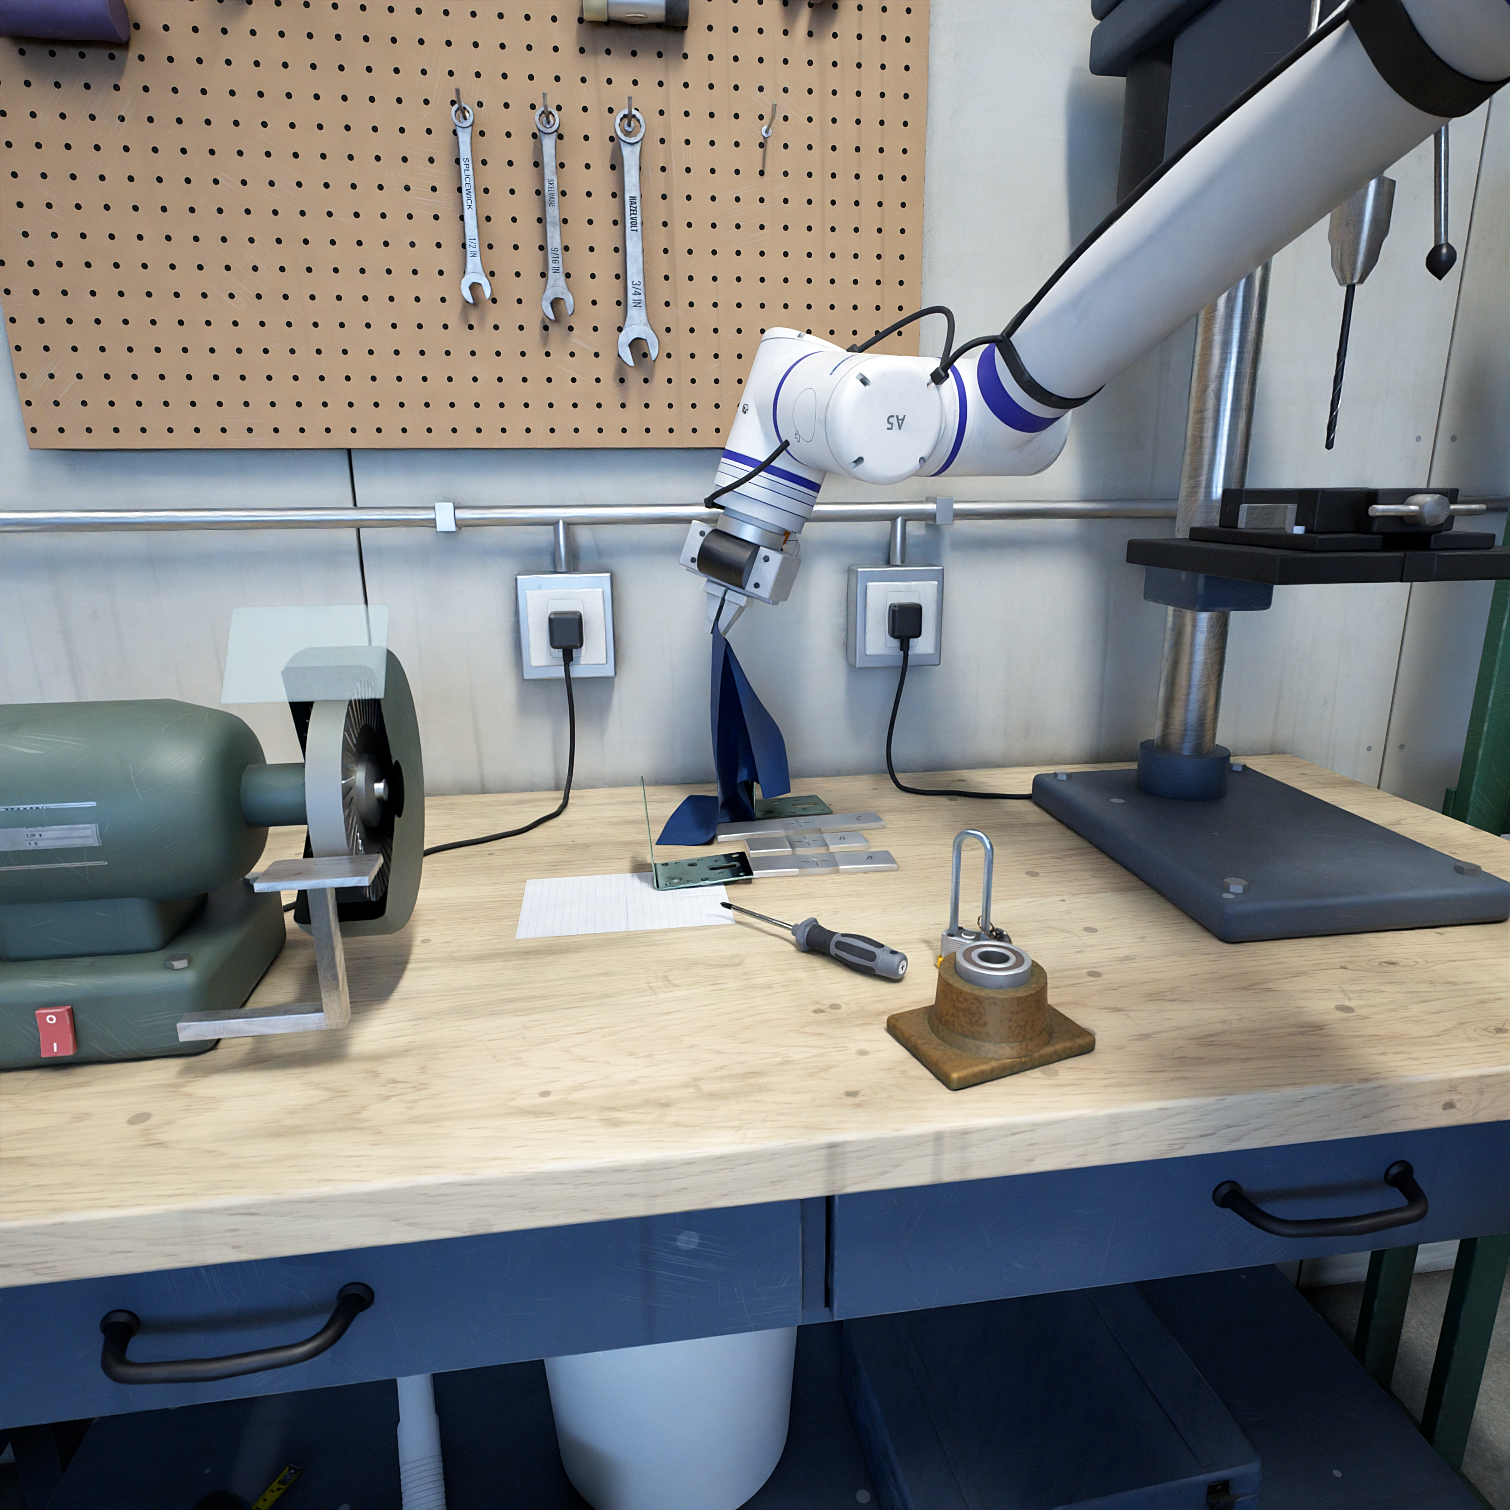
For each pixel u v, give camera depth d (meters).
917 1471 0.974
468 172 0.979
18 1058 0.622
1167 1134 0.594
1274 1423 1.131
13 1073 0.626
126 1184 0.526
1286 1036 0.657
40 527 1.011
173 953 0.652
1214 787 1.027
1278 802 1.021
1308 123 0.556
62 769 0.604
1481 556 0.744
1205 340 0.939
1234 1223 0.679
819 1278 0.657
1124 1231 0.666
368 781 0.674
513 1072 0.623
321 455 1.068
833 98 1.031
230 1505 0.980
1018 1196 0.645
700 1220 0.614
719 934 0.812
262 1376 0.596
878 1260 0.642
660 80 1.003
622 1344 0.629
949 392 0.836
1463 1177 0.700
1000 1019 0.612
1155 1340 1.121
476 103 0.984
